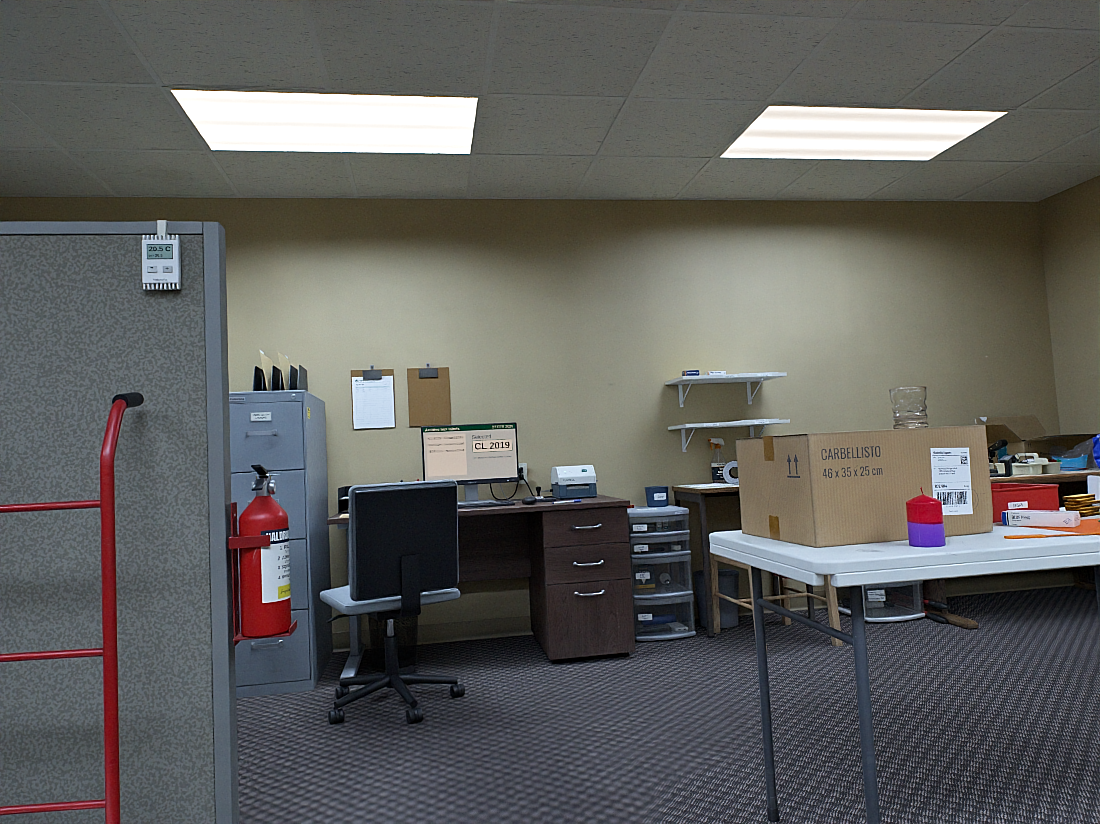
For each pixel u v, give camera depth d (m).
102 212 3.926
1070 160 4.134
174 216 3.982
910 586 4.191
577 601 3.498
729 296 4.451
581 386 4.267
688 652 3.581
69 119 3.073
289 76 2.829
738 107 3.278
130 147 3.364
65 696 1.618
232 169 3.668
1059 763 2.186
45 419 1.652
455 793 2.194
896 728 2.513
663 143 3.623
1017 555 1.510
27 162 3.466
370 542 2.774
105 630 1.454
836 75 3.036
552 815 2.029
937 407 4.615
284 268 4.053
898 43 2.815
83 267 1.688
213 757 1.657
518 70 2.869
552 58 2.795
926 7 2.588
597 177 4.024
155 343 1.700
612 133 3.473
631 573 3.866
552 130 3.420
